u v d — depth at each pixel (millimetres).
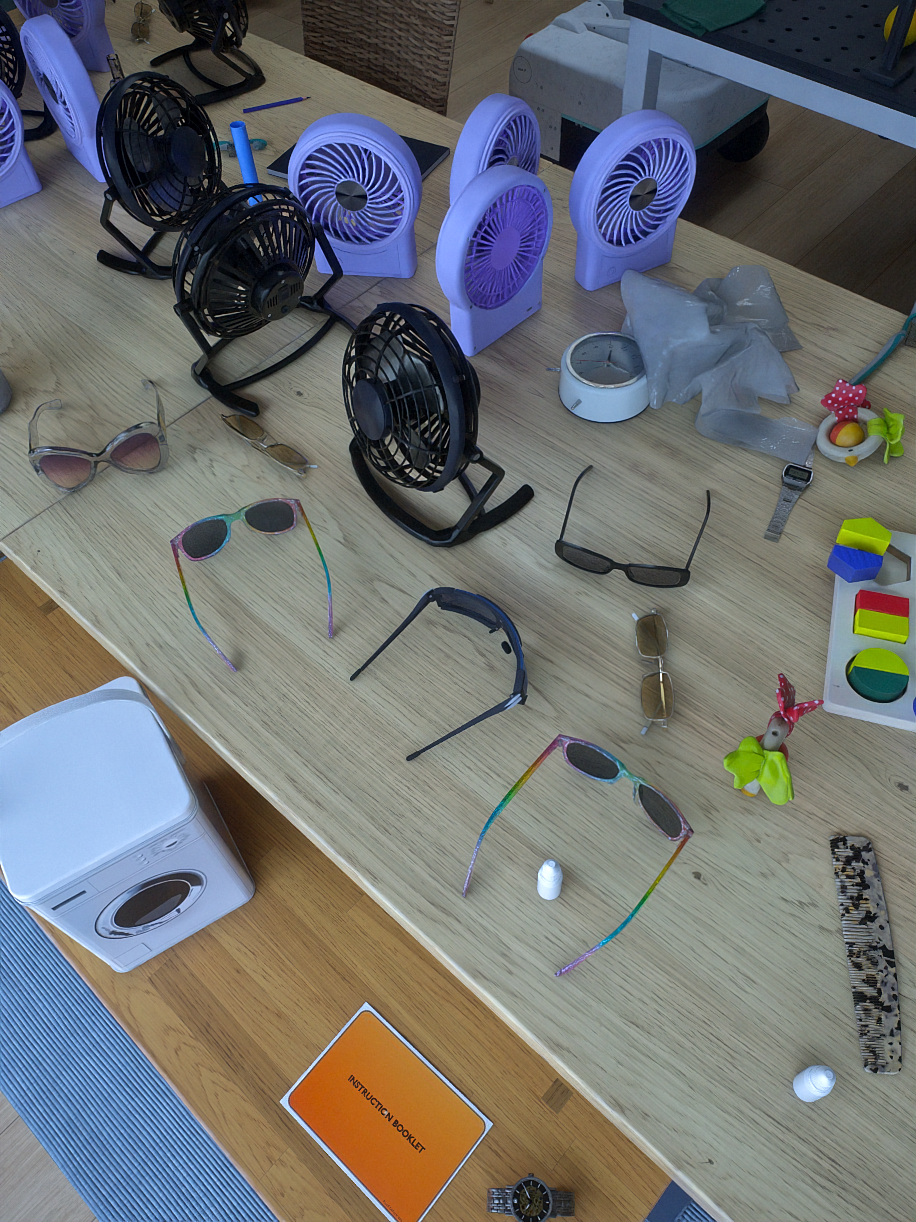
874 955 737
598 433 1085
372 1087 957
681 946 751
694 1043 710
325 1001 1008
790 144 2777
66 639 1295
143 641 942
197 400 1144
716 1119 680
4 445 1112
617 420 1090
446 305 1231
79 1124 1353
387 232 1212
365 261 1253
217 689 906
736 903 769
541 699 886
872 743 846
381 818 824
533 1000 732
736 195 2637
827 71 1467
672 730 862
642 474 1045
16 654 1284
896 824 802
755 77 1567
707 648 911
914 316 1163
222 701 898
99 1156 1329
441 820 820
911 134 1448
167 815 860
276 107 1547
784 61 1505
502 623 883
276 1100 955
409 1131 933
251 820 1131
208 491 1057
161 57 1641
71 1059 1403
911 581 928
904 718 842
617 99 2320
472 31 3272
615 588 957
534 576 970
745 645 911
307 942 1045
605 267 1214
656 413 1100
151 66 1646
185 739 1198
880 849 790
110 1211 1290
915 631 895
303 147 1131
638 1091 693
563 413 1106
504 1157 918
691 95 2239
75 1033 1424
